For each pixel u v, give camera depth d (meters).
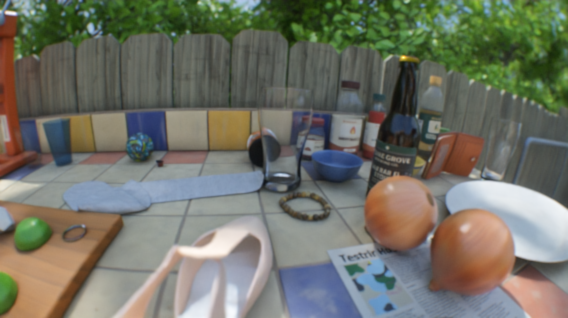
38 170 0.347
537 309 0.115
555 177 1.266
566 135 1.120
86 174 0.363
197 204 0.311
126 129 0.492
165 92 0.516
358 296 0.175
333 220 0.295
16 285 0.094
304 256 0.227
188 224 0.264
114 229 0.216
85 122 0.458
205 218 0.280
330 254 0.229
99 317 0.122
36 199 0.248
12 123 0.337
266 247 0.184
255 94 0.565
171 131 0.519
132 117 0.486
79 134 0.463
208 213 0.292
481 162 0.846
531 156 0.983
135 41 0.456
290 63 0.556
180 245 0.225
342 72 0.590
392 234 0.203
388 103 0.647
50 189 0.286
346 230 0.274
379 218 0.213
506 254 0.123
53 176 0.334
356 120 0.490
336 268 0.209
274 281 0.192
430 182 0.434
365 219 0.237
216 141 0.551
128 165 0.426
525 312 0.118
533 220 0.260
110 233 0.207
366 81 0.612
